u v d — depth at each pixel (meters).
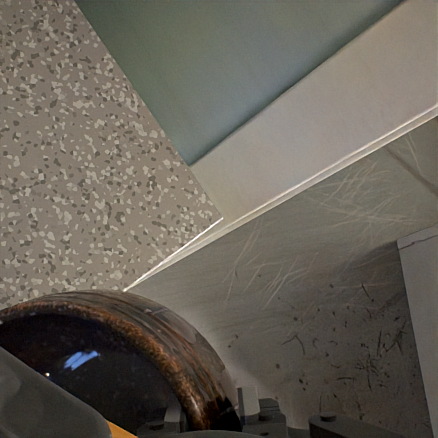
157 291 1.420
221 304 1.472
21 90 0.401
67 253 0.388
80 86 0.417
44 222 0.387
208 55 0.659
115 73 0.428
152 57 0.712
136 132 0.424
